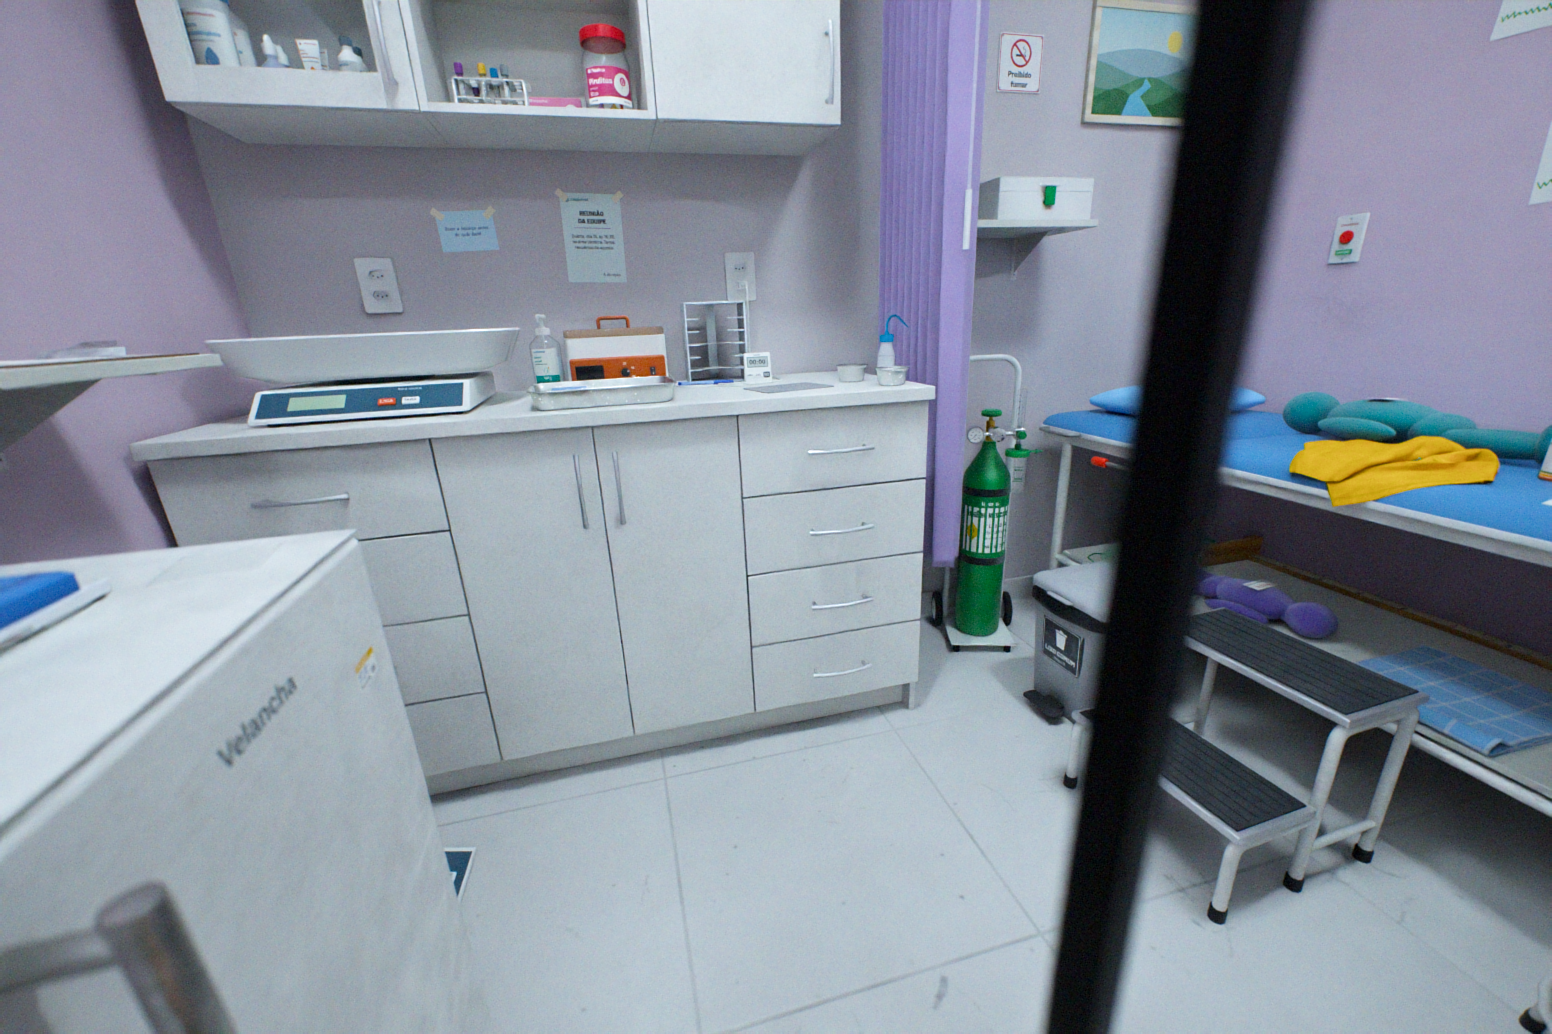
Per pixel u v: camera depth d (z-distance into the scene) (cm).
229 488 112.2
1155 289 12.4
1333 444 131.6
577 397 124.8
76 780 29.8
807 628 152.8
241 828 40.6
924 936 109.5
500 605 131.4
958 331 148.2
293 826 46.3
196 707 37.9
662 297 170.1
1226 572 186.3
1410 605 165.6
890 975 103.3
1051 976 18.8
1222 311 11.5
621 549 134.5
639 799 143.7
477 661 133.8
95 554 98.2
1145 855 16.5
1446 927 107.4
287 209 143.6
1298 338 184.4
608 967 106.4
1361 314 168.4
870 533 149.3
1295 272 183.1
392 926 60.3
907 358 166.0
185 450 107.0
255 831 42.0
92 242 105.2
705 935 111.2
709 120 136.1
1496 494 104.3
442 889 74.5
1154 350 12.6
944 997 99.6
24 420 83.7
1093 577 161.8
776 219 171.6
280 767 45.6
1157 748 15.1
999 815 135.0
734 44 132.7
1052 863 122.8
